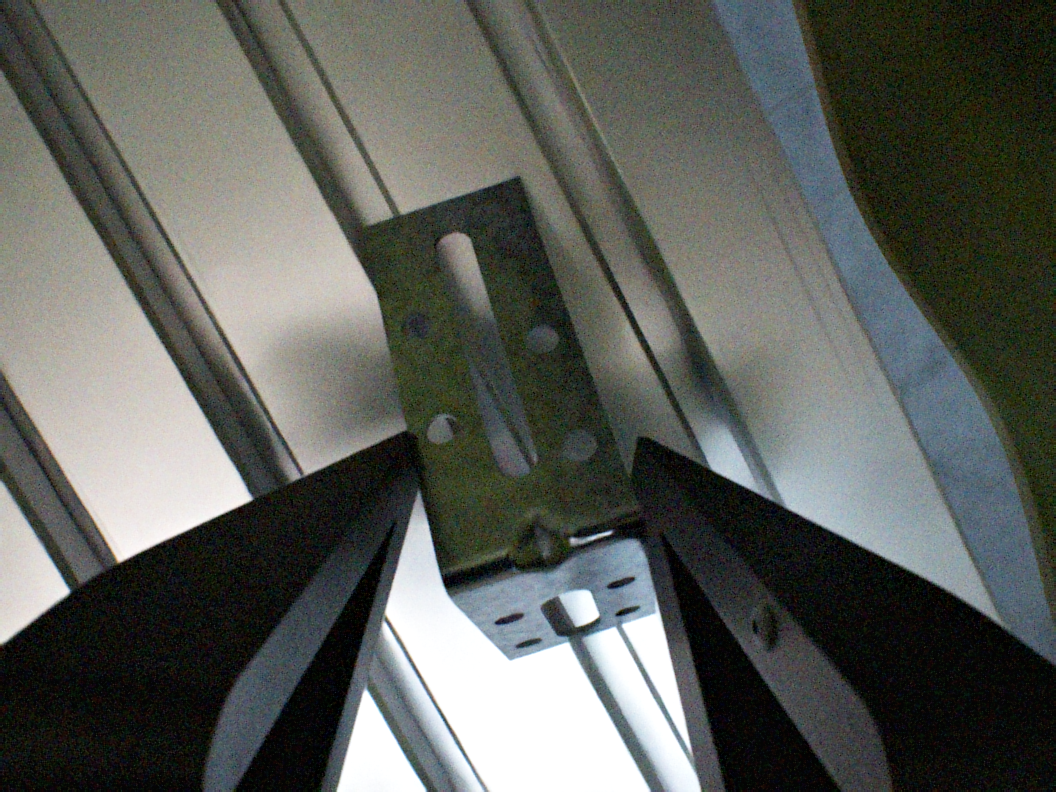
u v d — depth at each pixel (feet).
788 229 0.507
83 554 0.535
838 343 0.516
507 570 0.385
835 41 0.456
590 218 0.539
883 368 0.520
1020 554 3.473
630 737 0.548
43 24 0.477
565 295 0.505
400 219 0.490
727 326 0.512
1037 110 0.322
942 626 0.250
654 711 0.580
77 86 0.482
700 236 0.505
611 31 0.489
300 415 0.506
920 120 0.401
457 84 0.488
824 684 0.233
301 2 0.479
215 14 0.478
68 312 0.493
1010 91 0.332
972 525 3.449
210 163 0.487
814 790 0.315
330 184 0.511
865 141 0.461
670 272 0.506
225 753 0.203
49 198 0.486
